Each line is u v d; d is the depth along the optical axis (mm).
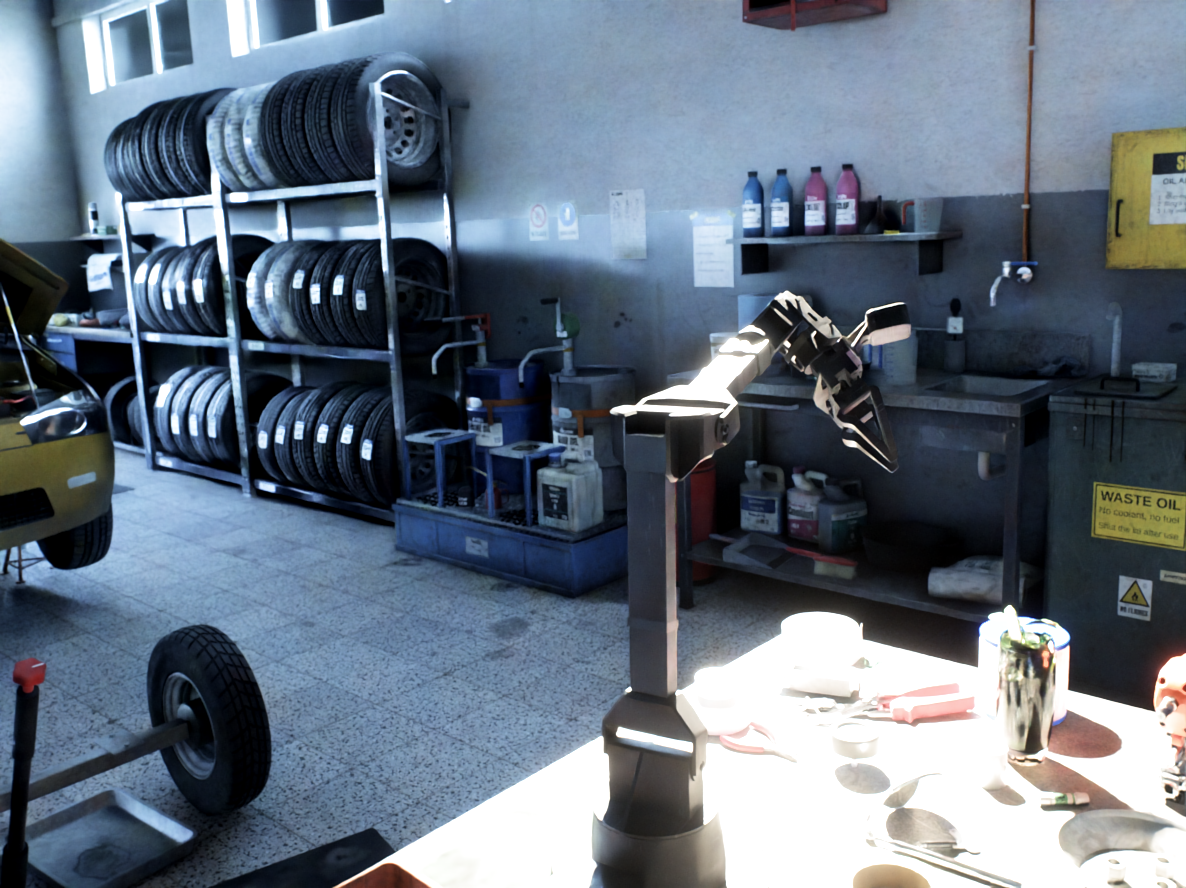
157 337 6931
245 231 7086
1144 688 3180
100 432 4501
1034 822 1137
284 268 5782
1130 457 3101
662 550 987
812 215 4096
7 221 8321
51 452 4045
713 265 4632
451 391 5944
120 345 8114
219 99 6147
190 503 6328
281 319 5815
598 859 1019
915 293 4041
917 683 1433
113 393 7639
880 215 3959
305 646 4047
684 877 993
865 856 1045
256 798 2963
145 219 7977
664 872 988
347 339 5520
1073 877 1041
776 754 1301
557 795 1227
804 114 4227
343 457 5535
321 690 3649
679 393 1072
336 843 2671
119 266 8080
